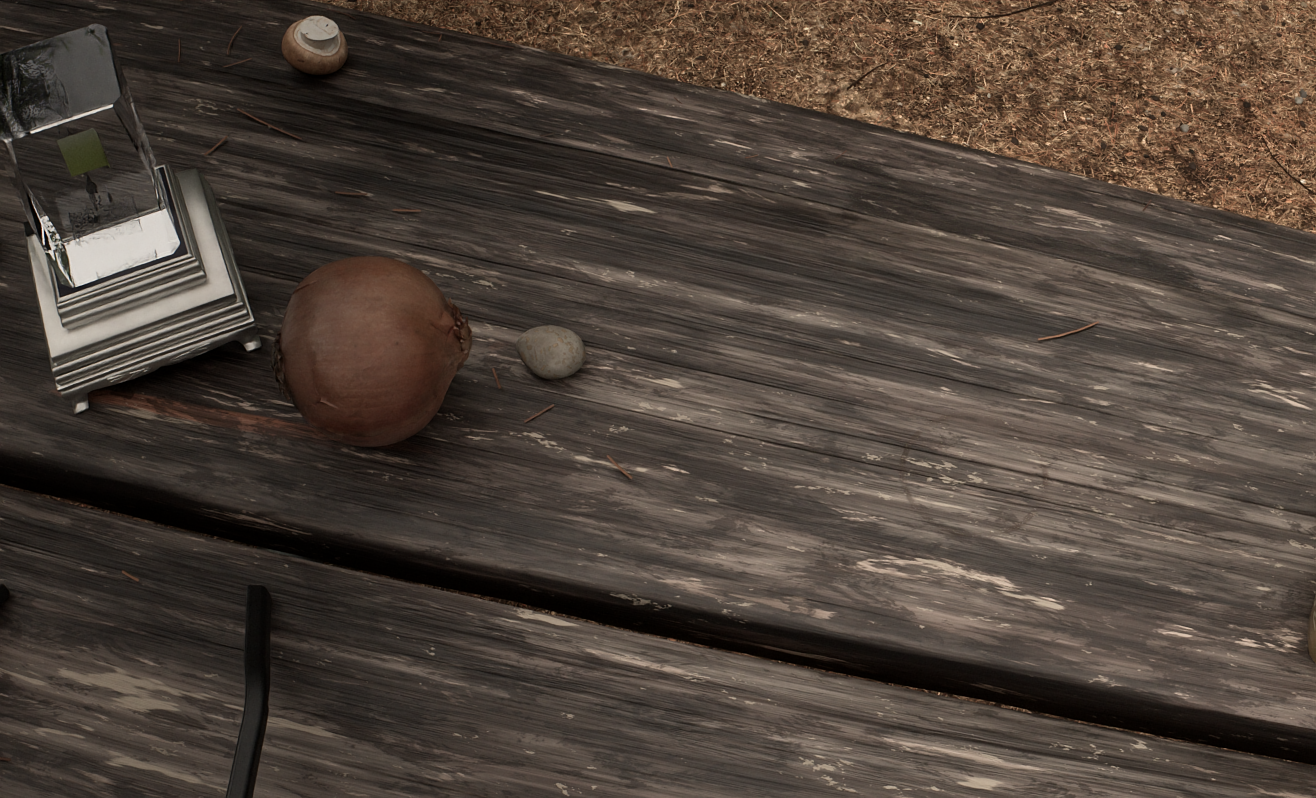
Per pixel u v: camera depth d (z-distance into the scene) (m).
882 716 0.564
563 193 0.659
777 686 0.559
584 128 1.083
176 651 0.496
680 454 0.602
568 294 0.629
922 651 0.585
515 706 0.525
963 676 0.598
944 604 0.598
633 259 0.650
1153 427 0.677
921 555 0.607
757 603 0.576
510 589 0.569
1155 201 1.201
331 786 0.489
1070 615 0.611
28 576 0.490
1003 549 0.620
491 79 1.085
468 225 0.635
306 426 0.559
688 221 0.670
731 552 0.585
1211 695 0.609
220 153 0.617
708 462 0.603
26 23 0.991
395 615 0.529
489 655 0.532
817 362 0.646
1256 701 0.613
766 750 0.544
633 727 0.534
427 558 0.552
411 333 0.525
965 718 0.573
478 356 0.599
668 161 1.087
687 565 0.576
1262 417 0.698
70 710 0.471
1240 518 0.663
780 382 0.635
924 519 0.617
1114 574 0.628
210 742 0.483
